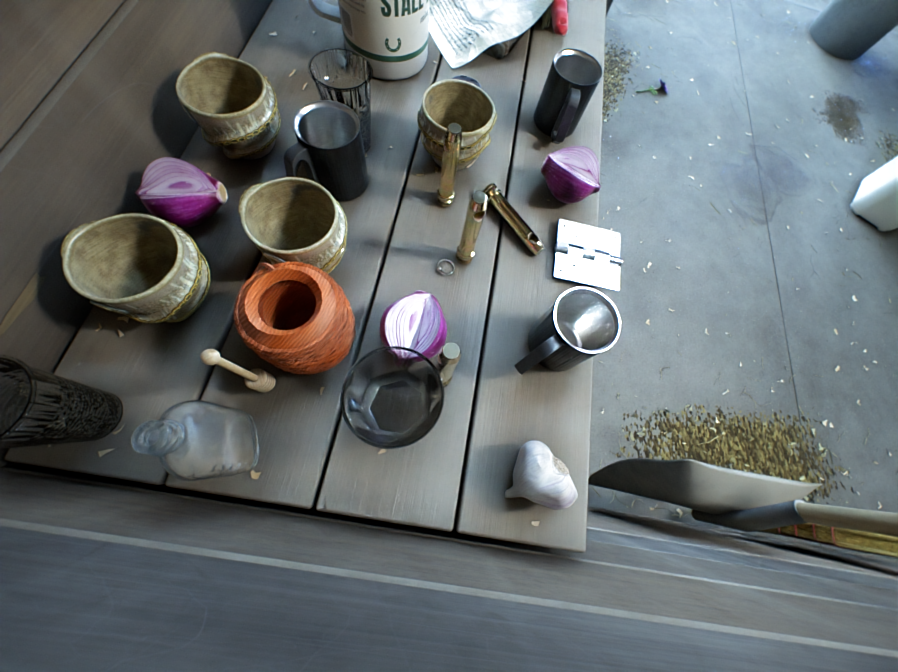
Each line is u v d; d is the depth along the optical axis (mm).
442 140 419
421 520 342
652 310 1482
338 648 141
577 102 457
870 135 2107
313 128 405
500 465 369
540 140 530
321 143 428
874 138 2103
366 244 432
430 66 548
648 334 1441
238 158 427
